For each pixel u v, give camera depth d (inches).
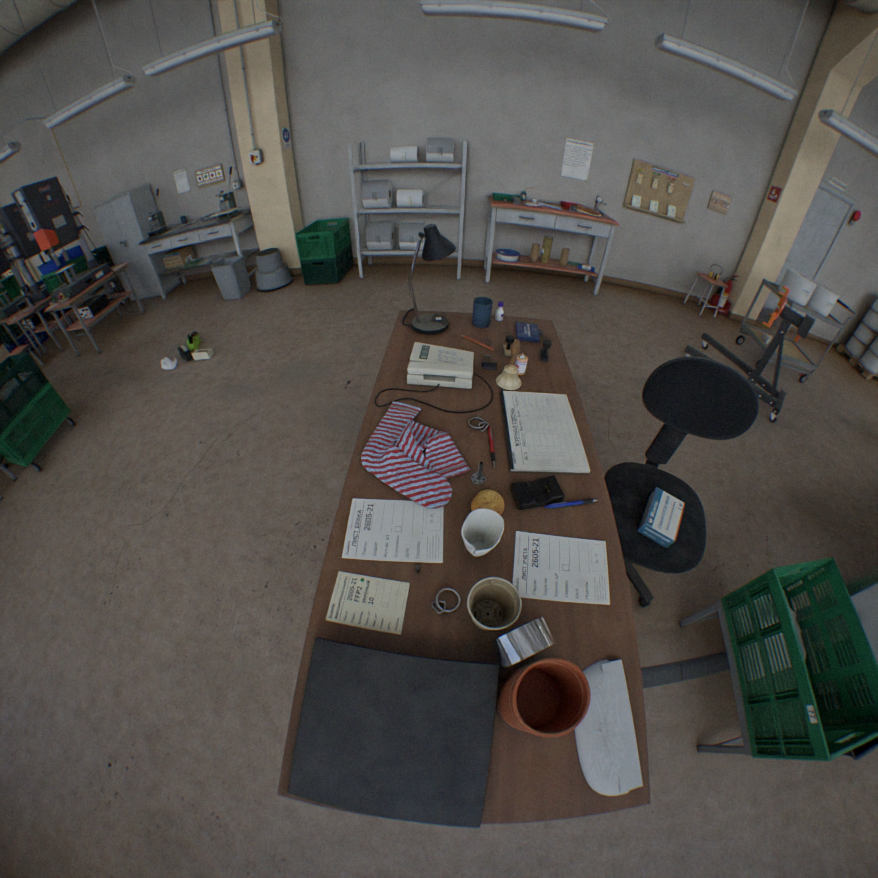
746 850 19.62
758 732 24.13
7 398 51.22
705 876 18.79
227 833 24.34
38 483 60.52
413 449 33.22
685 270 132.37
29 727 25.30
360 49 77.63
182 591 49.02
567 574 25.72
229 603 48.90
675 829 24.39
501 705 17.94
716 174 95.12
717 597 49.08
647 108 83.42
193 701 36.82
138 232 114.06
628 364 97.80
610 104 85.87
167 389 87.17
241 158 100.45
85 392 87.94
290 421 78.15
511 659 18.56
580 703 15.86
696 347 109.85
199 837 22.99
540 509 29.95
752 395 32.52
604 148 99.99
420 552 27.08
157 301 137.31
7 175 82.92
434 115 98.36
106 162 95.16
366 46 76.83
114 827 20.41
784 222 92.50
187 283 150.07
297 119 97.77
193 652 42.21
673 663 42.28
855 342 119.89
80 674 34.34
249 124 90.06
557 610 23.78
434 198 124.96
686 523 40.39
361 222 133.96
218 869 20.57
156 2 50.67
